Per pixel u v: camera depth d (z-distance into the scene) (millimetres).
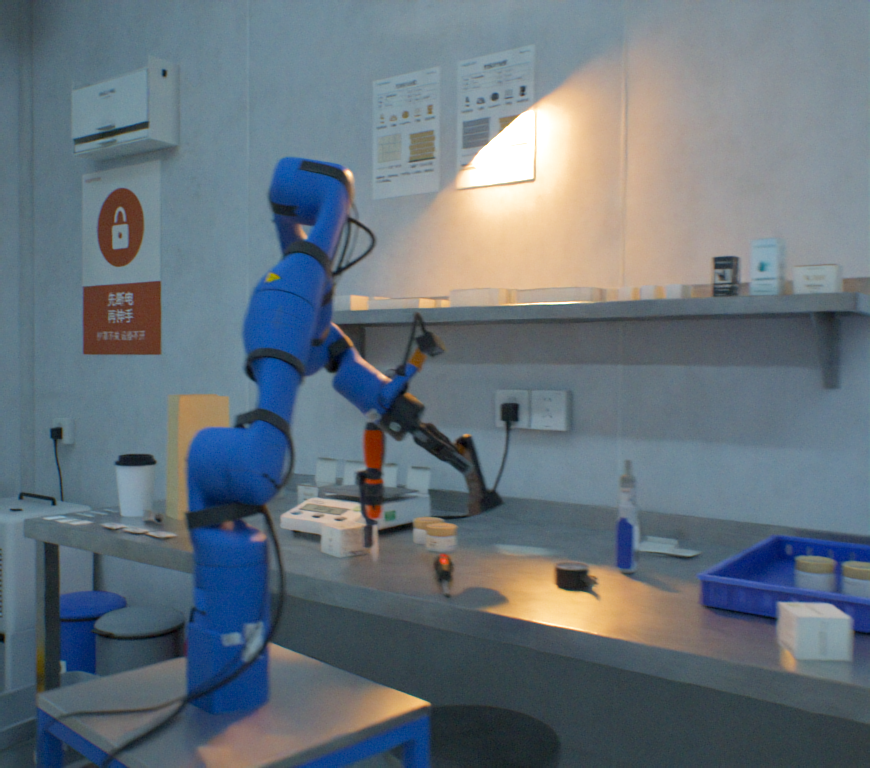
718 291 1663
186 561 1689
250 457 1060
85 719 1050
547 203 2025
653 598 1377
